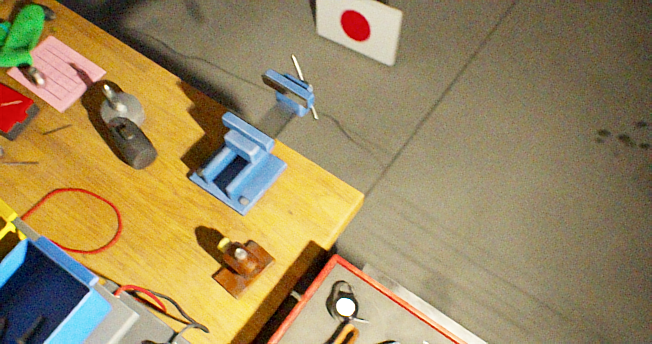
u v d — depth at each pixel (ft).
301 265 3.639
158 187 3.879
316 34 8.389
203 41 8.290
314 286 3.339
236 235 3.726
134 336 2.841
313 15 8.558
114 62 4.363
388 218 7.043
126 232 3.724
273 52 8.221
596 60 8.253
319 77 8.029
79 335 2.212
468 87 7.989
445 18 8.572
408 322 3.285
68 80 4.264
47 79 4.267
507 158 7.469
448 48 8.307
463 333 3.367
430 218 7.054
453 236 6.949
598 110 7.846
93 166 3.945
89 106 4.173
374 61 8.176
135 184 3.886
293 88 3.821
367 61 8.174
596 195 7.241
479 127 7.685
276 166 3.916
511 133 7.648
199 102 4.206
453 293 6.621
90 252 3.640
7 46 4.312
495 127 7.689
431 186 7.260
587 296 6.631
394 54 8.004
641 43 8.429
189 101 4.209
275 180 3.918
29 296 2.334
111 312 2.325
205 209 3.809
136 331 2.852
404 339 3.241
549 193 7.242
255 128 3.671
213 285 3.570
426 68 8.132
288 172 3.948
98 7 8.564
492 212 7.106
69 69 4.312
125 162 3.963
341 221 3.785
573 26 8.546
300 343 3.221
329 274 3.408
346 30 8.024
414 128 7.661
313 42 8.319
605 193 7.256
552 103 7.886
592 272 6.767
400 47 8.302
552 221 7.064
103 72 4.303
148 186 3.881
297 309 3.275
